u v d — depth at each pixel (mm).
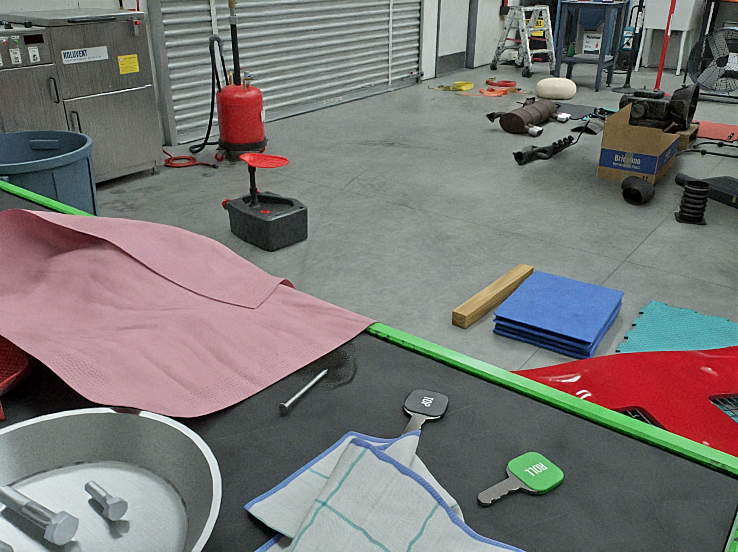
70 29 3646
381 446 346
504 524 330
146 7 4614
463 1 8069
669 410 2008
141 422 351
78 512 322
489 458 374
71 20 3600
